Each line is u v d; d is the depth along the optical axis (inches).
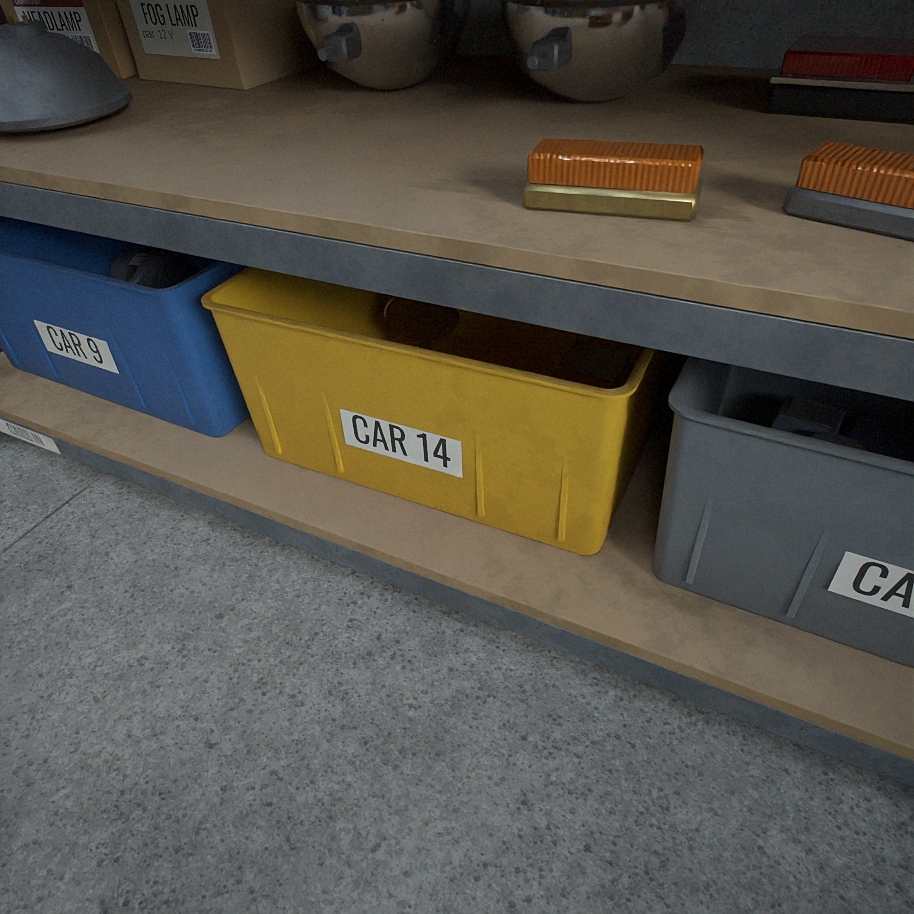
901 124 25.43
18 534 40.45
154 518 40.90
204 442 38.58
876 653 26.07
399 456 31.80
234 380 38.05
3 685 32.70
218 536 39.49
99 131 30.46
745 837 26.01
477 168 24.09
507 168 23.92
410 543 31.95
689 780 27.72
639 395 27.99
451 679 31.73
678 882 24.98
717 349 17.96
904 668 25.84
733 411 37.97
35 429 41.42
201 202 23.40
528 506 30.18
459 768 28.56
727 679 25.89
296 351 30.47
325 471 35.60
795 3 31.66
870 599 24.42
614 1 25.09
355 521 33.23
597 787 27.69
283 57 36.53
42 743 30.35
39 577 37.80
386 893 25.19
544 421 26.53
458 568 30.66
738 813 26.67
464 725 29.99
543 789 27.74
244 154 26.74
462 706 30.68
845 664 26.09
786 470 22.86
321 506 34.15
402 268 21.13
